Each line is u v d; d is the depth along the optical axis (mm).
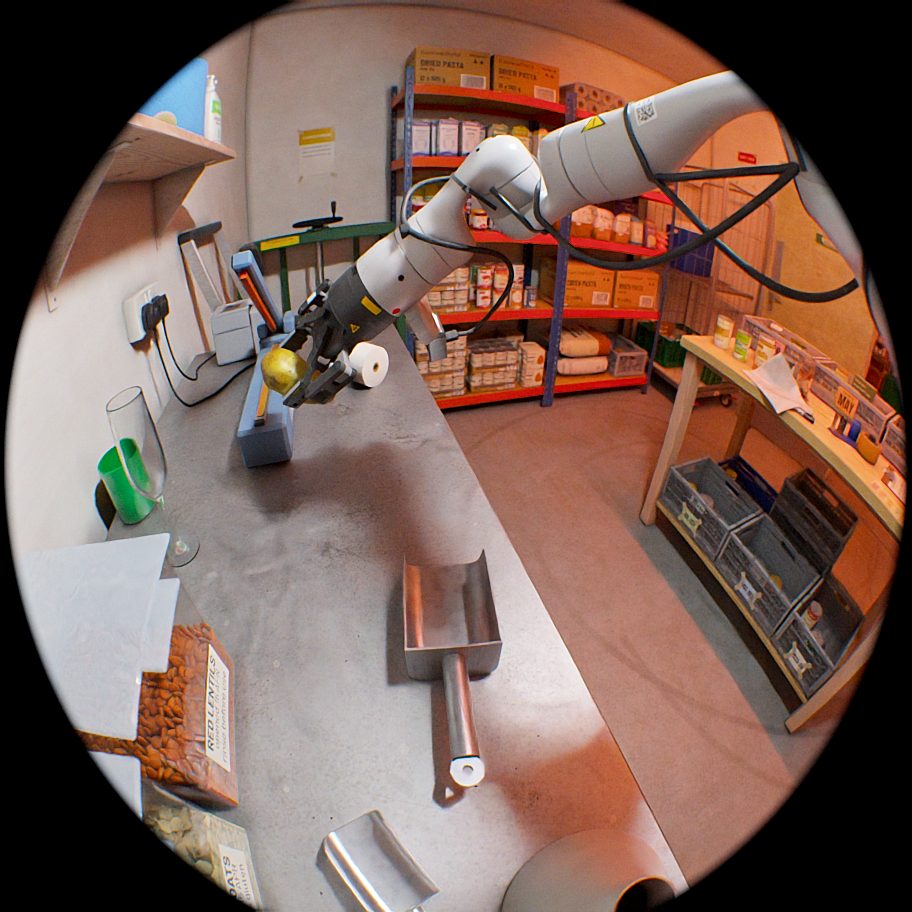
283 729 302
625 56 1777
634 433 2463
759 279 174
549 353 2459
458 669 322
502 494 1990
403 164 1653
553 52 1729
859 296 1427
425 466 616
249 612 400
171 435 675
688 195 2566
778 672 1113
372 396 784
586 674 1254
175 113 414
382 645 386
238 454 629
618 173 230
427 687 352
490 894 196
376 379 812
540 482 2066
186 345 982
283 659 361
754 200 151
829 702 916
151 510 510
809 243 1680
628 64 1828
